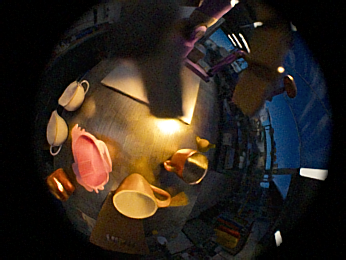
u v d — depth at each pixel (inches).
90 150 3.22
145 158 7.09
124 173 5.37
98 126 4.55
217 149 69.91
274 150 17.73
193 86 12.57
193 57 11.67
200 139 11.71
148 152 7.42
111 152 5.11
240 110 131.35
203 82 16.09
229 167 54.74
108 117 5.41
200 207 46.36
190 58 12.10
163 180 7.53
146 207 3.25
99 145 3.14
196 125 11.83
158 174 7.42
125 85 6.30
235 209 49.76
